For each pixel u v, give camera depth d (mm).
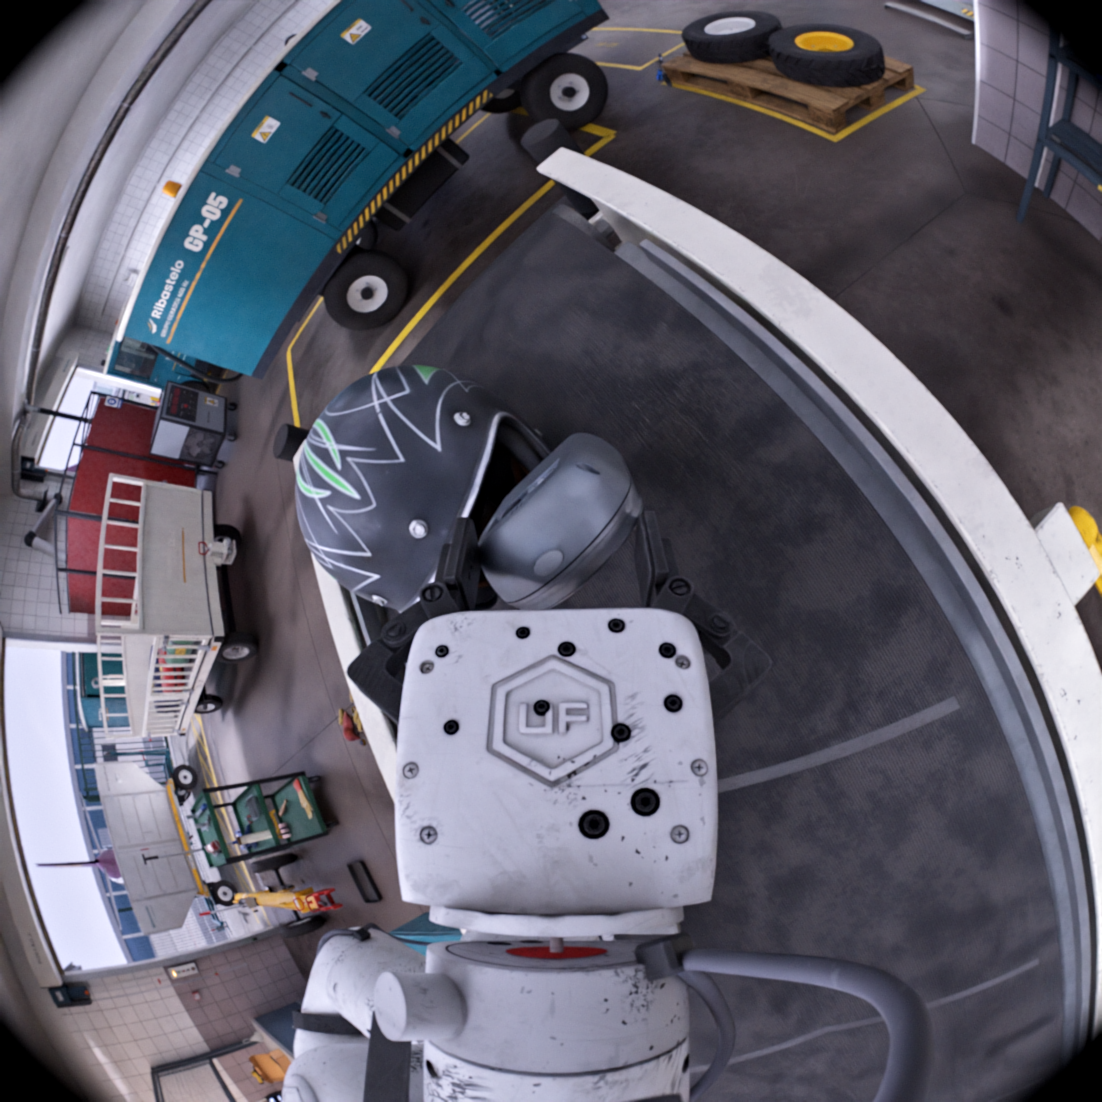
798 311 330
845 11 829
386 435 311
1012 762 219
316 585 2563
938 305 927
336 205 1598
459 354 639
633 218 435
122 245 4108
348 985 197
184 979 1846
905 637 303
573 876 90
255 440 3626
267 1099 1173
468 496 325
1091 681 157
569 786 107
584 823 99
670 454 444
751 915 329
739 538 398
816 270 1167
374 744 578
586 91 1597
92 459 2894
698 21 1101
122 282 4678
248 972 2459
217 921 3463
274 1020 2013
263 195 1342
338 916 2336
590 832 97
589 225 562
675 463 440
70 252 2561
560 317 541
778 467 382
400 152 1515
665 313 459
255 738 3103
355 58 948
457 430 331
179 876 3276
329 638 2425
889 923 247
